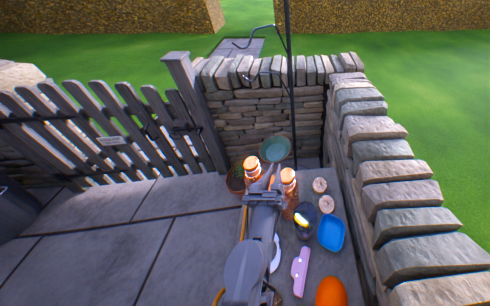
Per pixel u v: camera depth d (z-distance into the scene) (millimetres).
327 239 722
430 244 517
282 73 1248
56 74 2889
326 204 807
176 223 1395
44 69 2995
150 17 4282
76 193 1563
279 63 1314
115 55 3447
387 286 533
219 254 1258
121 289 1137
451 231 558
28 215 1376
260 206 389
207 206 1482
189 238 1325
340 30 4779
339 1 4401
